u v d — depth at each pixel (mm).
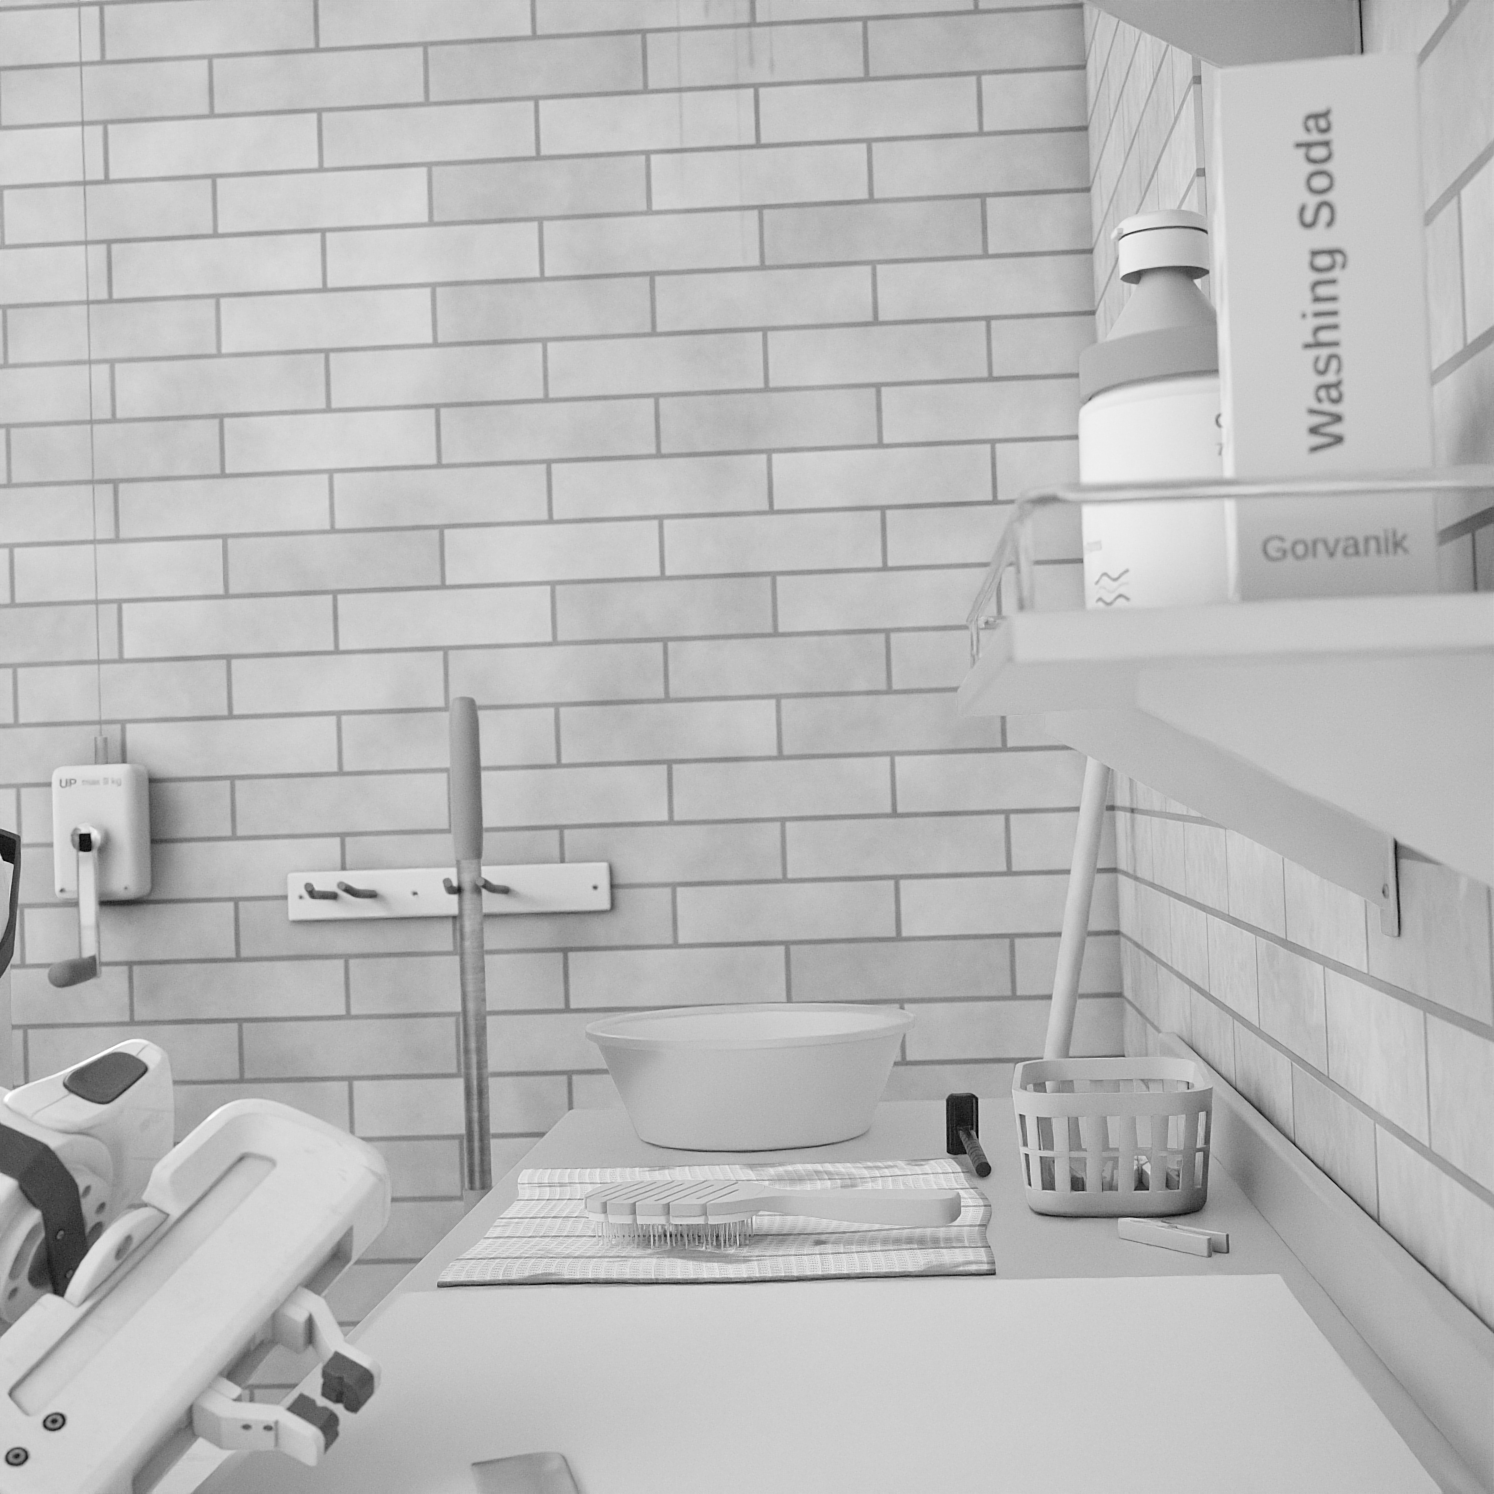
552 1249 1317
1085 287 2369
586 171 2407
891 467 2379
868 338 2383
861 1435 918
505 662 2402
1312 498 637
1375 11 995
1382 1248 1016
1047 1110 1361
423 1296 1200
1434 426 916
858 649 2377
